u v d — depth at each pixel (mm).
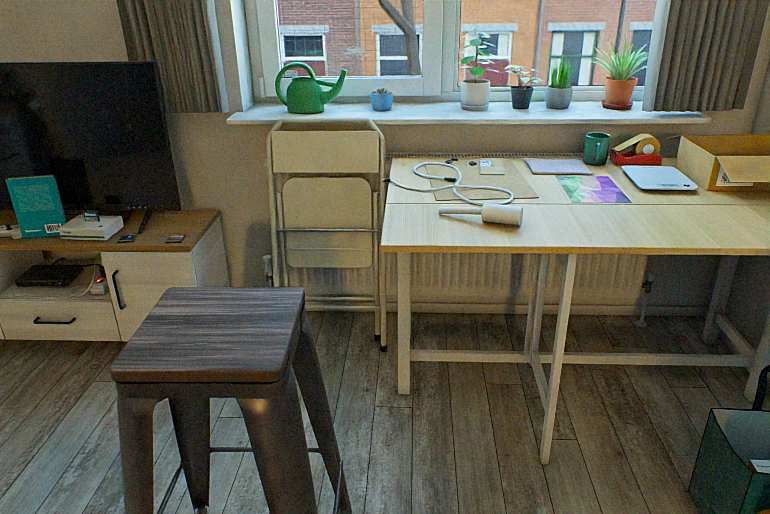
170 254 2067
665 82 2048
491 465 1790
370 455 1834
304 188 2179
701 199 1717
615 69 2187
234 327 1097
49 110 2066
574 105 2282
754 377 2002
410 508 1652
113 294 2148
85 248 2073
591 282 2364
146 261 2083
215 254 2320
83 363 2285
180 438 1430
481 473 1762
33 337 2248
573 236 1497
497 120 2101
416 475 1759
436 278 2390
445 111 2217
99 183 2175
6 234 2134
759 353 1974
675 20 1958
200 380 987
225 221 2458
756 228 1526
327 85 2188
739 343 2117
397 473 1767
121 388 998
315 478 1754
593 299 2532
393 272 2388
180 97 2159
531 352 1953
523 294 2391
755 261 2160
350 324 2511
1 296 2210
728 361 2017
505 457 1819
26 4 2128
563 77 2188
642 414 1984
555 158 2102
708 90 2048
